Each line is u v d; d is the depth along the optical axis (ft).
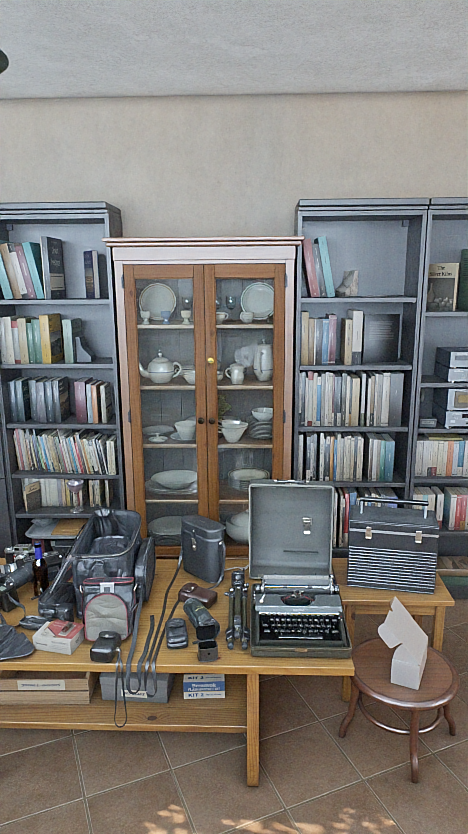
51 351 9.796
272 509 8.247
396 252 9.957
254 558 8.454
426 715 7.735
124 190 9.962
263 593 6.750
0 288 9.791
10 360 9.801
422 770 6.872
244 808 6.395
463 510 10.188
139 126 9.717
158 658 6.405
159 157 9.820
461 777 6.772
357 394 9.773
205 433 9.564
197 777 6.798
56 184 9.977
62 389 10.172
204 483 9.769
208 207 9.980
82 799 6.527
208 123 9.670
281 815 6.309
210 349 9.237
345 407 9.824
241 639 6.610
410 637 6.985
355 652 7.480
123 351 9.292
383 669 7.165
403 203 8.834
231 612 7.105
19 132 9.803
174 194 9.950
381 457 10.013
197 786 6.677
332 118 9.588
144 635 6.822
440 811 6.342
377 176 9.773
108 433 10.890
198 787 6.664
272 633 6.664
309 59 8.018
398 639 6.776
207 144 9.746
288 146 9.711
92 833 6.125
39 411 10.077
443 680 6.955
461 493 10.209
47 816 6.317
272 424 9.507
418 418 9.720
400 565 7.651
